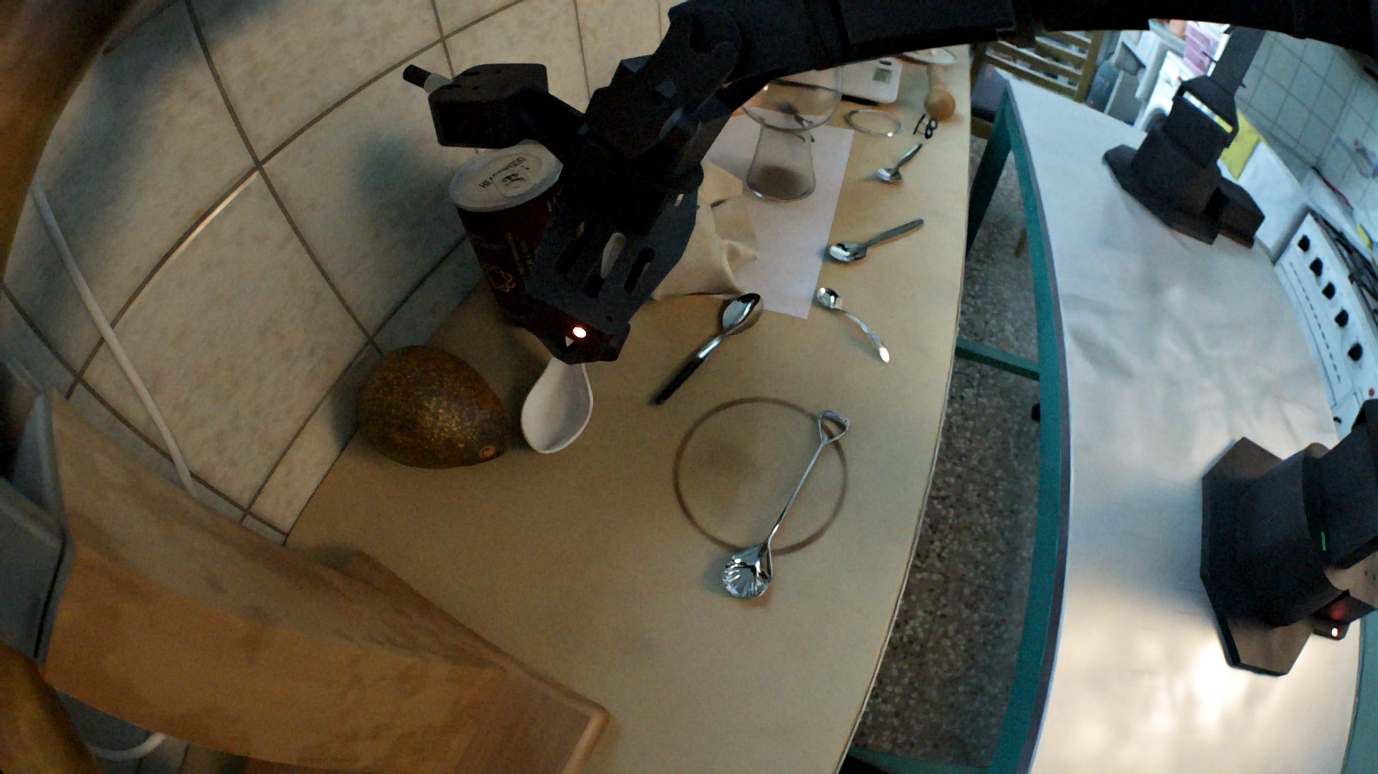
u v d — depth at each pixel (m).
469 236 0.296
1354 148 0.582
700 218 0.344
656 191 0.217
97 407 0.116
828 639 0.232
